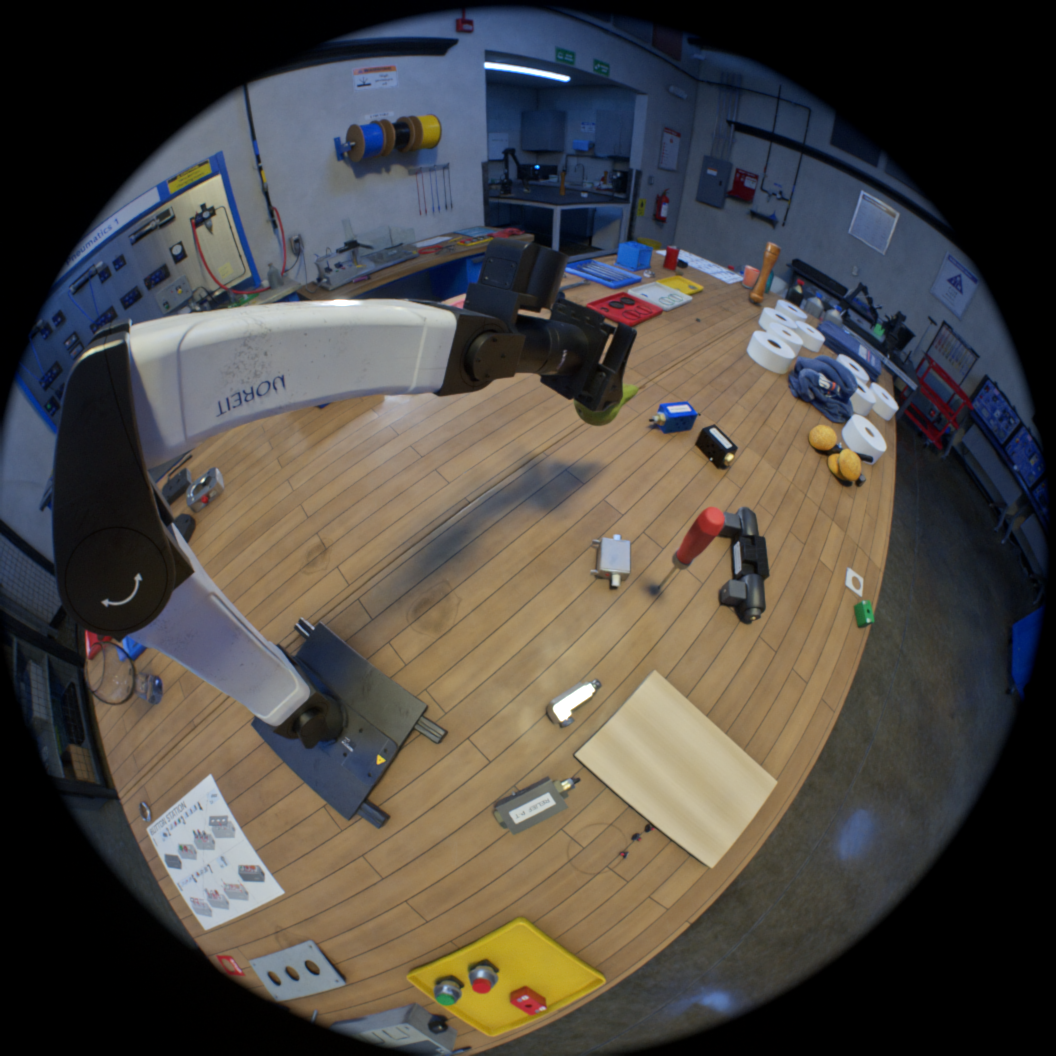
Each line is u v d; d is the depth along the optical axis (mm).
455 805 362
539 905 287
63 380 656
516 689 442
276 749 358
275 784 351
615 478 614
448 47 707
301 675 303
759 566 477
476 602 503
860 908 477
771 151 1783
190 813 290
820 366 713
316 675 416
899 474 1907
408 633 479
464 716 423
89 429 54
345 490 604
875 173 996
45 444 740
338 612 491
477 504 586
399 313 170
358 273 1564
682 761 371
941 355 1774
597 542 534
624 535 557
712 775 357
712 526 340
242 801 326
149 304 911
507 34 718
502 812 325
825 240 2211
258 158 808
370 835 331
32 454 661
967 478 2026
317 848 310
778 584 508
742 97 1341
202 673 164
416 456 640
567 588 513
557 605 501
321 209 1377
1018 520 1376
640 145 2232
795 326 943
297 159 995
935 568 1451
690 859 308
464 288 2048
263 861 280
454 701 433
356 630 478
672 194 3070
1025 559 1315
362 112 951
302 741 281
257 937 192
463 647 470
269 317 114
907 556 1513
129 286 738
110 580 80
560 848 332
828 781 951
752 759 361
